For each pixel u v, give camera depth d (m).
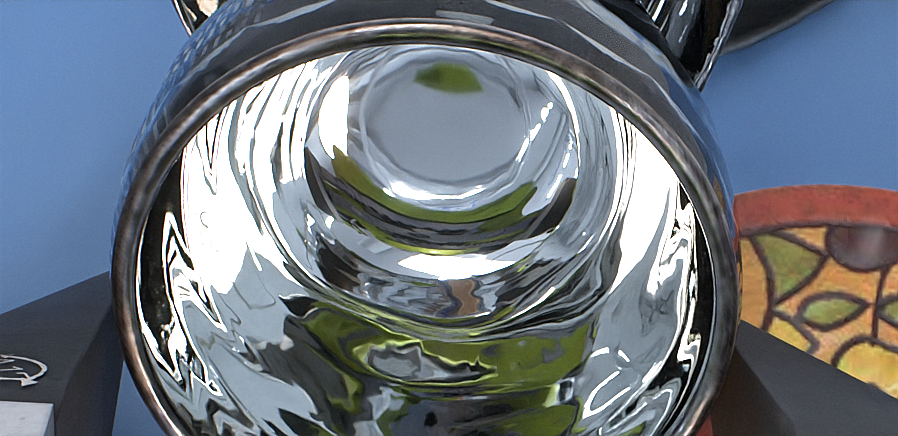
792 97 0.526
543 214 0.272
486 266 0.275
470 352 0.270
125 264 0.208
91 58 0.500
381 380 0.263
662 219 0.256
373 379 0.263
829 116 0.526
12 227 0.483
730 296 0.217
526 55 0.197
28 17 0.500
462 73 0.260
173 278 0.233
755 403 0.220
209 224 0.247
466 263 0.275
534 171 0.269
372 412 0.257
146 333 0.216
